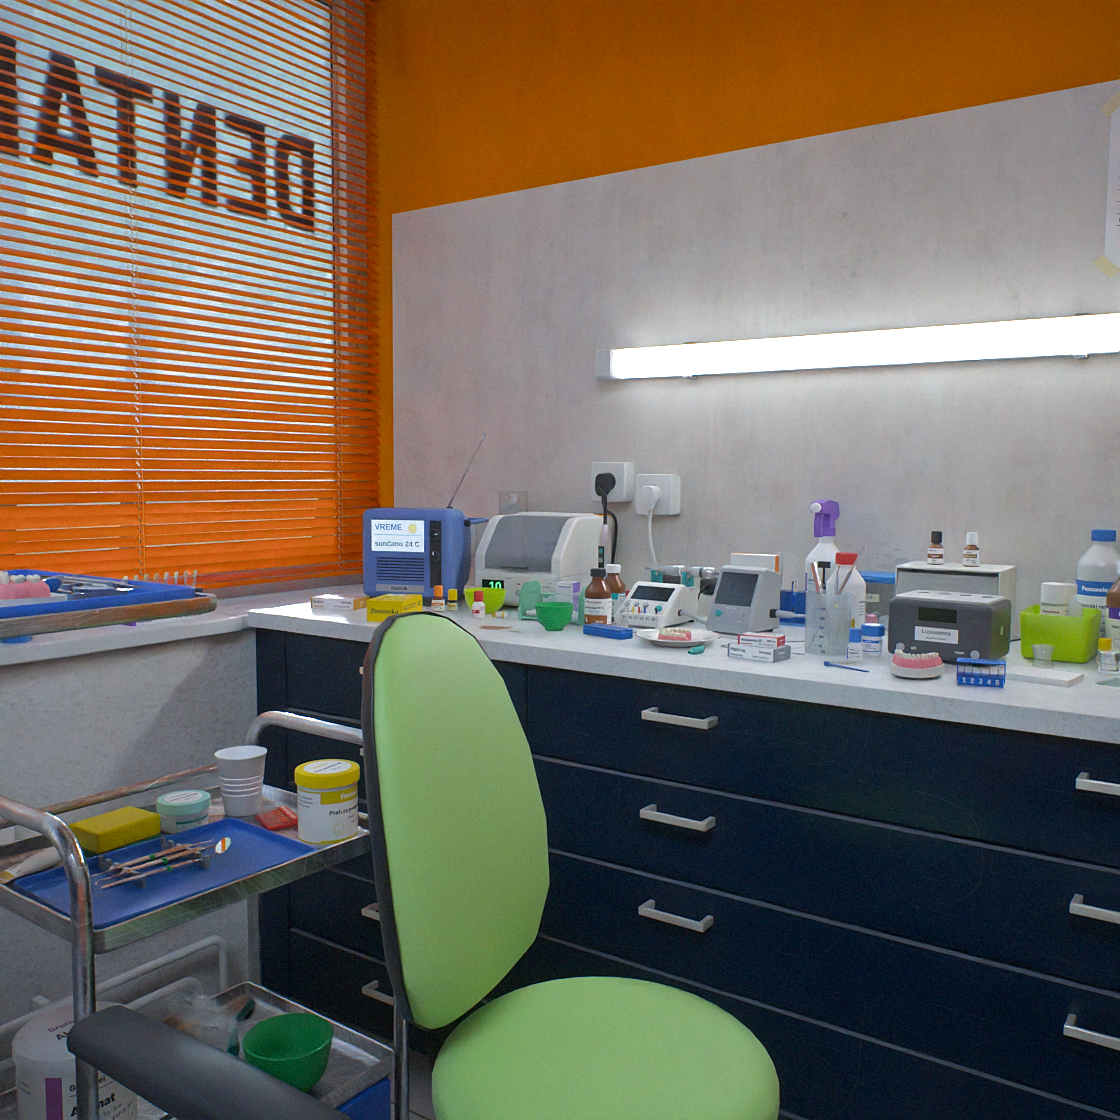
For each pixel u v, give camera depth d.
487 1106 0.962
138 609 0.837
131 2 2.101
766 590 1.789
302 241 2.495
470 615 2.006
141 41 2.123
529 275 2.337
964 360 1.800
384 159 2.569
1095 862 1.228
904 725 1.343
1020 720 1.248
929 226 1.841
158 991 1.912
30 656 1.697
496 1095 0.979
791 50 1.968
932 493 1.867
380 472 2.646
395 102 2.537
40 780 1.752
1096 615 1.550
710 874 1.518
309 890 2.021
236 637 2.070
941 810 1.323
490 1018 1.117
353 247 2.514
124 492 2.058
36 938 1.761
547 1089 0.991
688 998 1.162
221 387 2.327
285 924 2.069
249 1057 1.276
